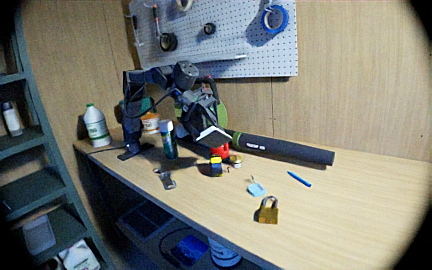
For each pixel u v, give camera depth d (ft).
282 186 2.182
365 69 2.285
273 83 3.127
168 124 2.921
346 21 2.239
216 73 3.664
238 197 2.108
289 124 3.183
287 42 2.705
